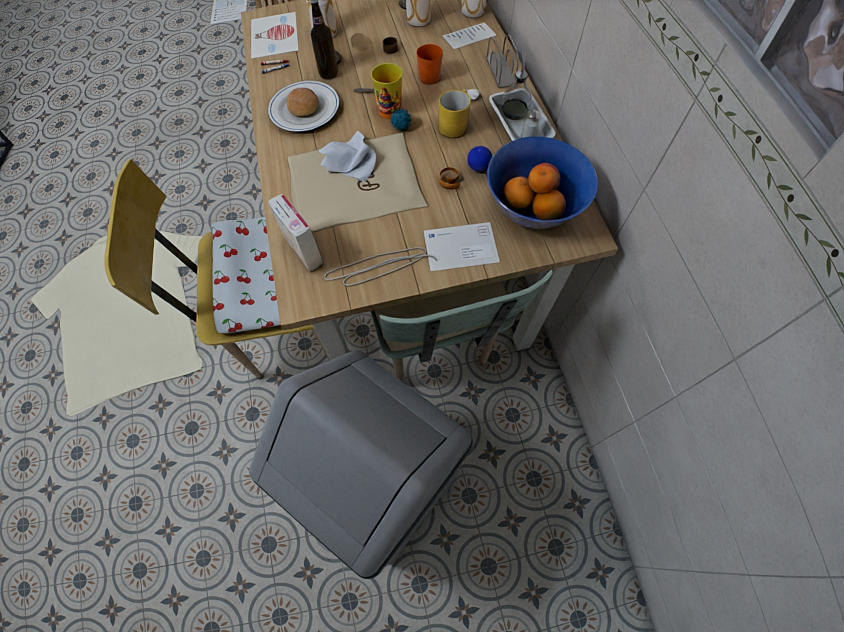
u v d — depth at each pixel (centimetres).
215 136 237.6
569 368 172.8
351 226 121.3
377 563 95.0
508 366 182.9
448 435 103.6
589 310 146.2
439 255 116.8
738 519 94.8
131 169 125.4
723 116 76.5
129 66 265.2
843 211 59.0
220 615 150.5
